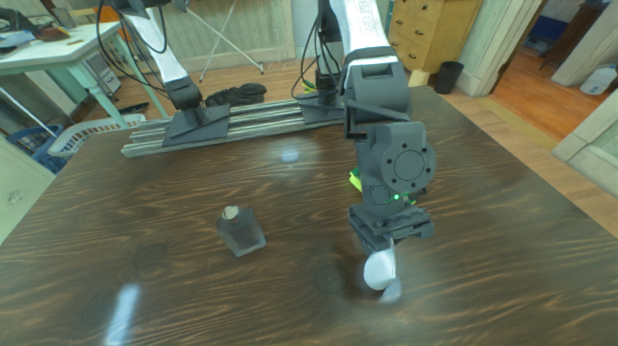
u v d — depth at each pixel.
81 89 2.133
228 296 0.400
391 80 0.265
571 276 0.395
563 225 0.462
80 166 0.663
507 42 1.863
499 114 2.015
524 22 1.753
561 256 0.420
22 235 0.509
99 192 0.588
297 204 0.531
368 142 0.257
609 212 1.300
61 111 1.865
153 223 0.514
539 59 2.781
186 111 0.661
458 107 2.131
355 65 0.271
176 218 0.520
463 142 0.654
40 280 0.436
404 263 0.425
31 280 0.437
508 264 0.414
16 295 0.419
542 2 1.681
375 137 0.251
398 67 0.270
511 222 0.472
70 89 2.018
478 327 0.352
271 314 0.377
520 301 0.373
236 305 0.389
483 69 2.055
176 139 0.673
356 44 0.283
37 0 2.247
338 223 0.490
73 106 2.017
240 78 2.824
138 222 0.517
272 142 0.697
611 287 0.381
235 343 0.353
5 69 1.077
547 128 1.852
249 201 0.544
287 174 0.600
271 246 0.461
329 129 0.730
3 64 1.027
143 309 0.392
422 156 0.213
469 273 0.407
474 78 2.157
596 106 2.033
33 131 1.795
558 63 2.678
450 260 0.424
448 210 0.499
